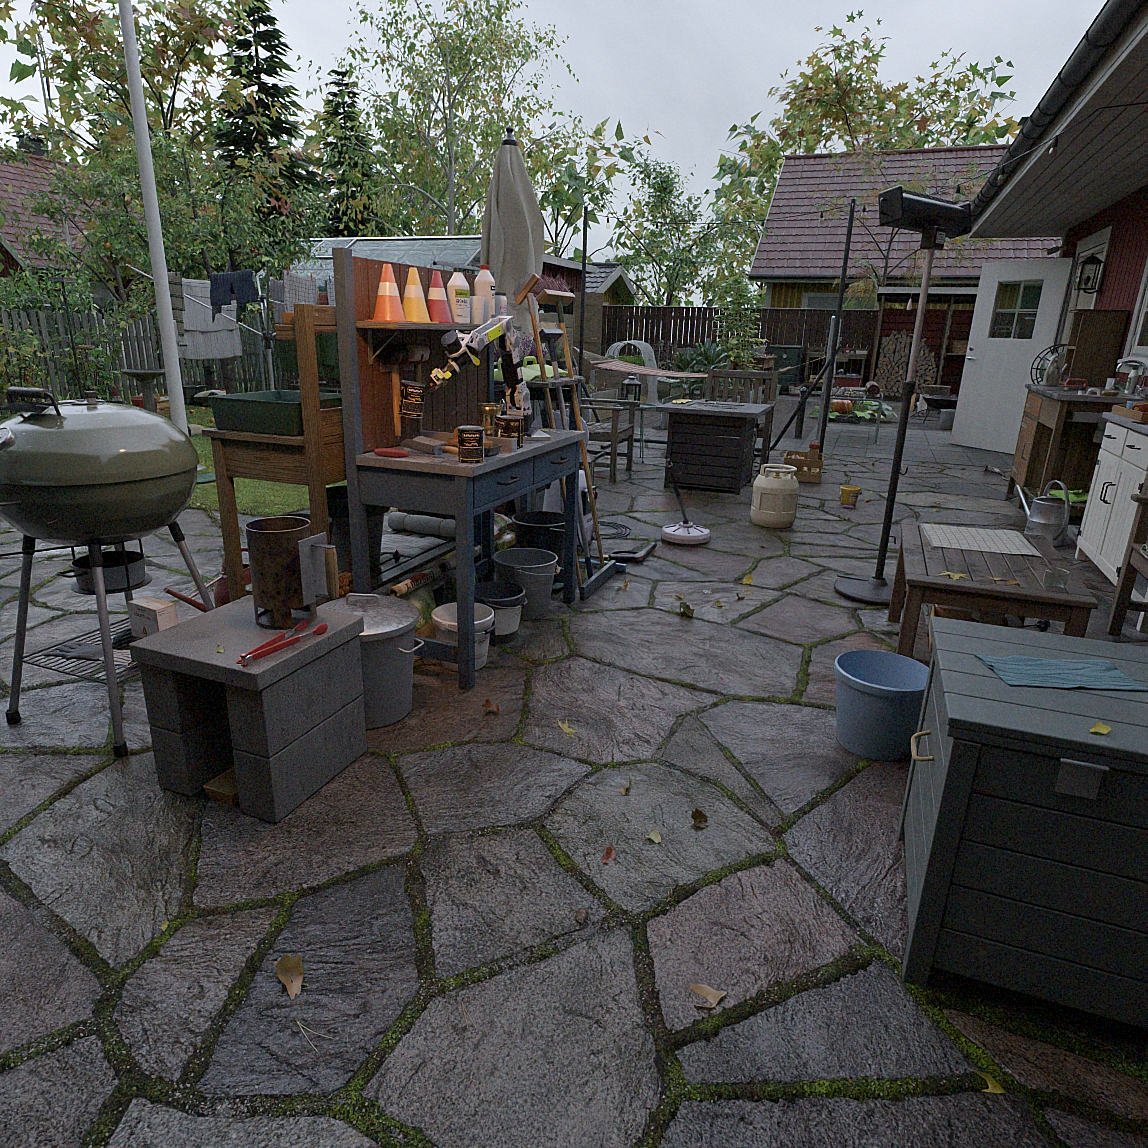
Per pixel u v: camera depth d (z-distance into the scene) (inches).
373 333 102.94
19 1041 53.36
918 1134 48.88
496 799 82.04
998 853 54.73
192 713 79.35
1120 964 53.68
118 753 87.67
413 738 93.77
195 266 374.38
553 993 58.41
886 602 143.54
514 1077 51.84
